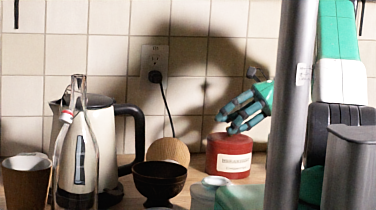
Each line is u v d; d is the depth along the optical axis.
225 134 2.037
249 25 2.137
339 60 1.459
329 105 1.381
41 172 1.632
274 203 1.225
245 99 1.917
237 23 2.127
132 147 2.133
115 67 2.069
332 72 1.434
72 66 2.040
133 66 2.081
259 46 2.159
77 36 2.025
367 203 1.197
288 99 1.186
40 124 2.053
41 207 1.665
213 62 2.136
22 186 1.627
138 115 1.797
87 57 2.045
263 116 1.959
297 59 1.171
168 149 1.898
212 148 1.992
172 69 2.110
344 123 1.340
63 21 2.006
